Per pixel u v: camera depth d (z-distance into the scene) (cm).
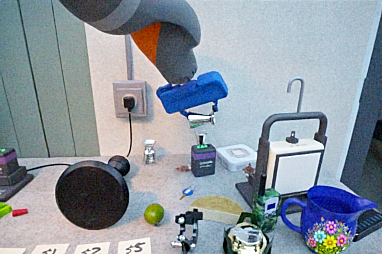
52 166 77.5
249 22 77.1
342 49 84.0
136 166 79.1
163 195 63.7
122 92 75.0
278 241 48.6
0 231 49.2
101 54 75.0
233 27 77.1
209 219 54.3
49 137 83.0
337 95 89.8
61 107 80.0
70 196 48.3
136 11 37.8
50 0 69.2
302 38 80.9
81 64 75.9
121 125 83.6
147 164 79.3
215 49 78.8
